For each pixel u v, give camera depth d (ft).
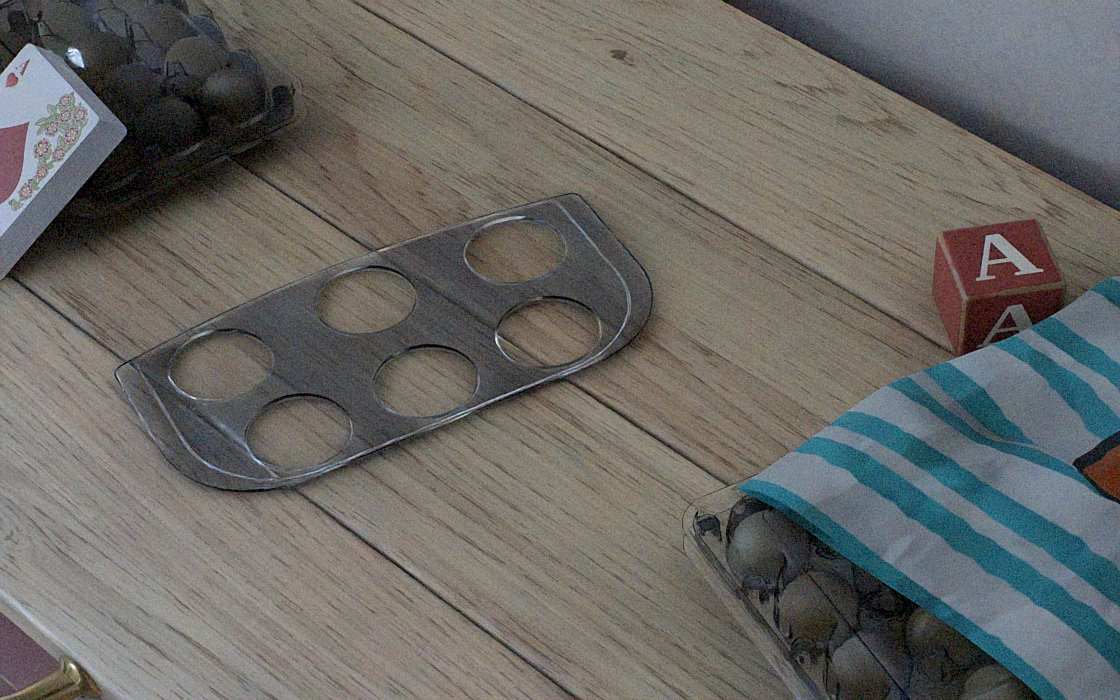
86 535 2.952
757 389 3.050
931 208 3.252
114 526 2.959
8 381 3.134
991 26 3.351
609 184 3.319
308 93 3.485
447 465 2.995
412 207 3.311
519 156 3.368
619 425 3.023
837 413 3.015
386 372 3.107
